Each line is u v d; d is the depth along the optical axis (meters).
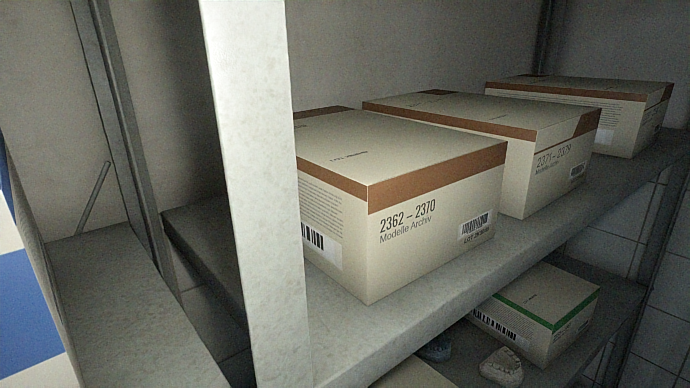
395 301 0.300
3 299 0.166
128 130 0.421
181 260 0.515
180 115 0.468
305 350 0.206
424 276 0.330
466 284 0.318
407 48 0.672
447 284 0.319
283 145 0.161
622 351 0.977
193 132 0.484
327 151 0.333
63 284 0.332
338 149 0.338
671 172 0.823
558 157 0.435
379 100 0.570
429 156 0.313
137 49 0.420
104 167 0.419
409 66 0.688
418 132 0.387
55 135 0.397
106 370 0.245
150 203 0.458
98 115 0.415
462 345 0.730
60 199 0.416
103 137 0.424
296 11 0.523
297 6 0.522
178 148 0.478
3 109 0.366
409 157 0.312
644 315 0.937
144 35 0.420
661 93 0.620
